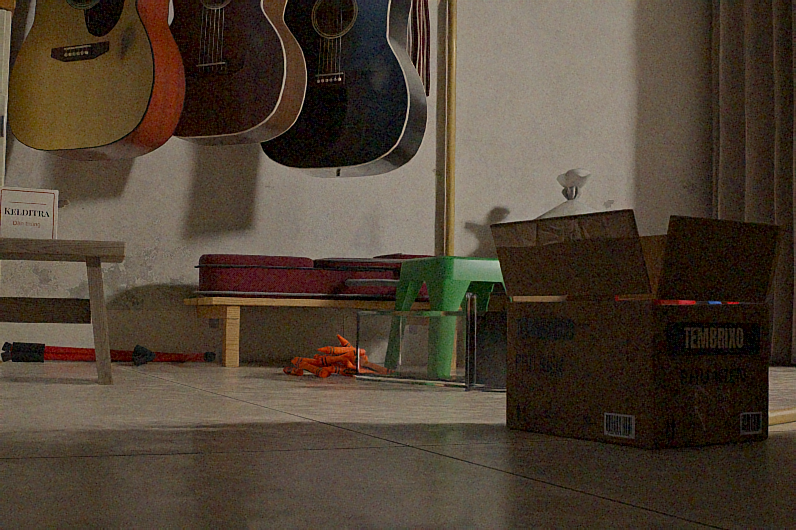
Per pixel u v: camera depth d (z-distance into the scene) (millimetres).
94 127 2220
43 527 529
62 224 2481
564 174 2817
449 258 2231
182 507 595
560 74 3040
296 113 2378
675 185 3183
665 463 814
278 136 2528
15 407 1215
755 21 3031
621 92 3121
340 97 2472
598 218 934
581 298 1124
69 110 2253
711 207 3234
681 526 559
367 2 2472
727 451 895
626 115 3124
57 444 874
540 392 1024
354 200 2774
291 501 622
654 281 1116
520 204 2969
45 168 2471
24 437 918
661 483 711
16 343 2357
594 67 3087
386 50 2437
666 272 908
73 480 684
